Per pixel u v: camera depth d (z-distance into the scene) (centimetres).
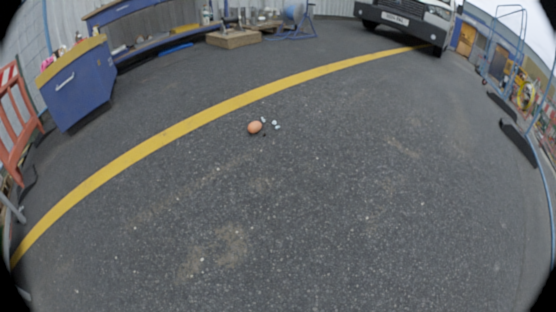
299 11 169.0
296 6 162.2
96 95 76.7
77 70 56.9
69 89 57.4
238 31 176.9
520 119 130.0
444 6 151.5
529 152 54.1
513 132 71.9
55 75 43.5
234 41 156.7
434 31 184.8
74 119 69.0
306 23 186.4
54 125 82.9
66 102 58.9
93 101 76.6
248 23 208.2
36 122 57.7
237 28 179.2
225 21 158.0
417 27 201.4
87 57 58.7
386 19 236.7
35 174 43.9
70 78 52.8
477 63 377.9
